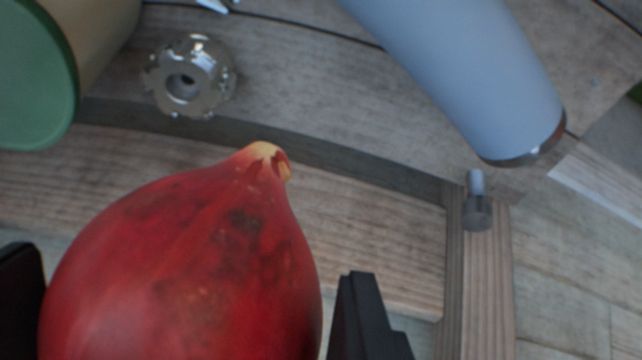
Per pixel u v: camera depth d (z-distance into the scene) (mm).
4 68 142
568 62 231
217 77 258
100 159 319
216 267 65
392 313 442
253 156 81
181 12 220
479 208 337
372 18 167
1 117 181
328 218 374
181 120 435
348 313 66
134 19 208
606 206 651
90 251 62
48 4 121
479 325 348
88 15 153
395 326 440
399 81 281
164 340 61
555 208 603
